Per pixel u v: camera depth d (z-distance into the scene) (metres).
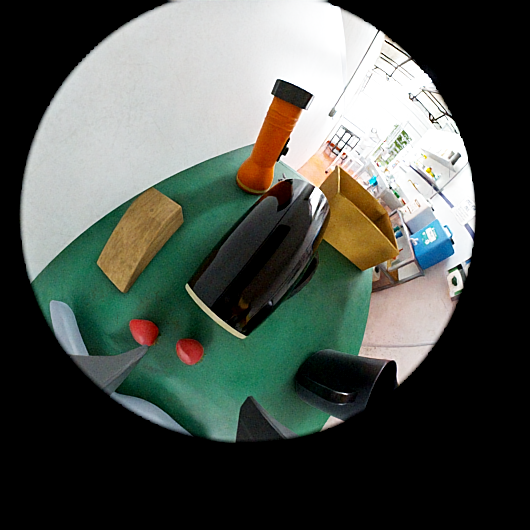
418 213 0.757
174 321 0.100
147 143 0.129
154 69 0.070
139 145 0.122
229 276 0.079
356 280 0.192
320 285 0.169
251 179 0.209
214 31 0.068
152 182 0.177
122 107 0.076
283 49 0.143
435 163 0.768
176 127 0.148
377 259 0.176
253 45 0.111
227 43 0.091
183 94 0.118
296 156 1.083
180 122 0.147
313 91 0.378
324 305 0.152
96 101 0.051
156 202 0.129
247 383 0.079
